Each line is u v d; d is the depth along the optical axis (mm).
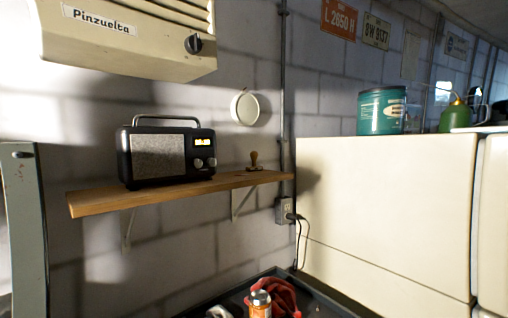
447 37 2075
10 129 572
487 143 647
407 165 768
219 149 890
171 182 711
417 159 748
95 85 651
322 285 1057
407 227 786
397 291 831
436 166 718
